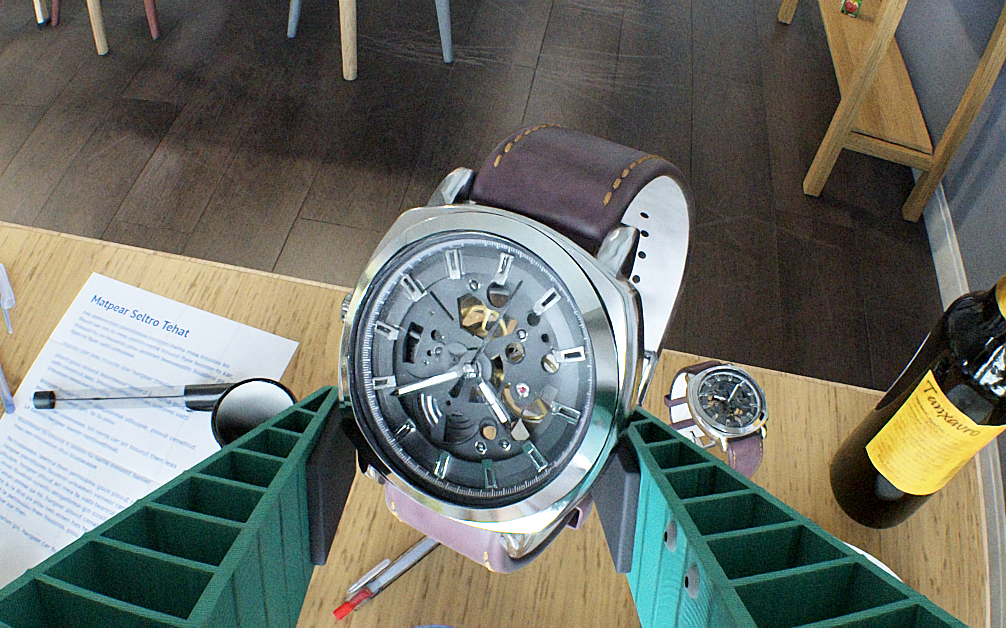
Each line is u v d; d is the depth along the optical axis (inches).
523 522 4.21
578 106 72.13
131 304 19.78
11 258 20.19
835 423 20.02
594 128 70.53
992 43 52.59
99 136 64.28
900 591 2.62
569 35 78.93
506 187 4.34
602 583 16.98
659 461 4.29
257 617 2.92
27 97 67.02
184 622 2.25
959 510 18.79
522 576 16.89
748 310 60.18
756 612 2.78
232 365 19.10
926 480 15.90
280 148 65.08
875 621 2.47
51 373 18.26
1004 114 55.55
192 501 3.46
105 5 76.93
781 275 62.71
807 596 2.85
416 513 4.75
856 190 70.21
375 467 4.55
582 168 4.31
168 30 74.21
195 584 2.63
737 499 3.58
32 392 17.86
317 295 20.62
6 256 20.21
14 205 58.72
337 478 4.47
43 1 72.82
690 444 4.29
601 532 17.68
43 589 2.32
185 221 59.43
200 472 3.53
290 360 19.39
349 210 61.73
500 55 75.57
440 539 4.81
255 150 64.68
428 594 16.43
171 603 2.68
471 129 68.68
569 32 79.26
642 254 6.58
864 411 20.33
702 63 78.83
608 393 3.93
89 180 61.08
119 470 17.07
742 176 69.12
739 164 70.03
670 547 3.31
